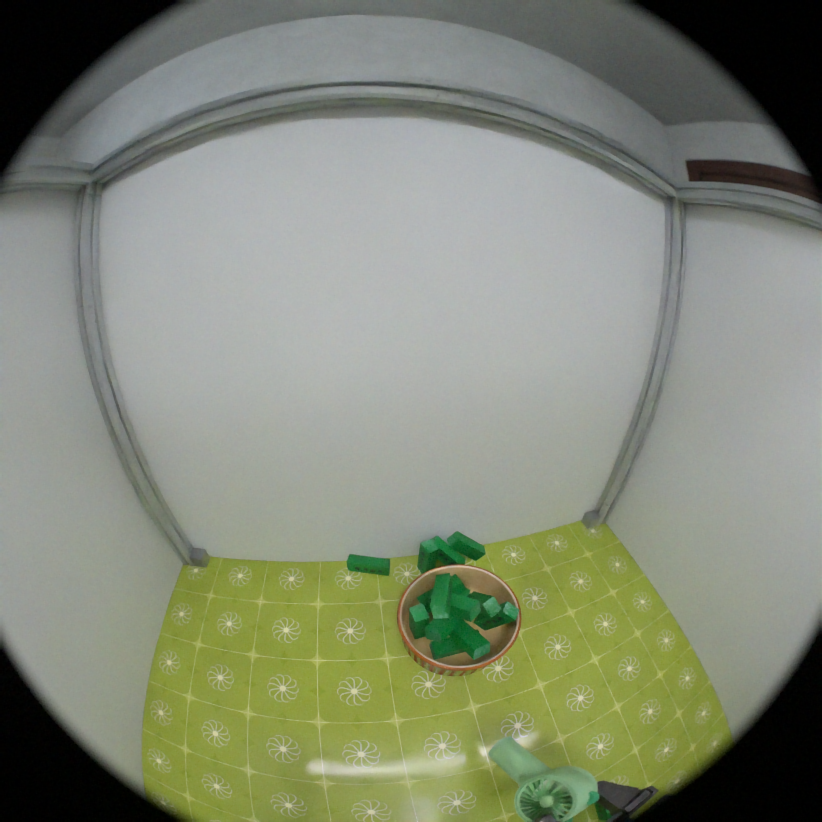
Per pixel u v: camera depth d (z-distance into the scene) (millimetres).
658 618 383
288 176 291
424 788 166
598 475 644
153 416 406
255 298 362
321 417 461
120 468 387
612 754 135
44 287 157
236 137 240
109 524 321
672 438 481
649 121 483
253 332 383
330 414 461
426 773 197
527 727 259
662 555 465
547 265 398
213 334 372
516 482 594
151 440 425
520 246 380
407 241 361
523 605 512
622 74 300
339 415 464
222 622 432
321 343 409
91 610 192
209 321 362
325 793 140
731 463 311
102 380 319
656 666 277
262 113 221
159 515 459
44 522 158
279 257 343
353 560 601
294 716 284
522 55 389
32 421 164
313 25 263
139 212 249
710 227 269
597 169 318
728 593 236
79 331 268
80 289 242
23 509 117
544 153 307
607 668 325
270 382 421
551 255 390
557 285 415
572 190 339
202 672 310
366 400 459
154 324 341
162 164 222
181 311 344
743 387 282
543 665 375
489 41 359
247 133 241
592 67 349
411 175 316
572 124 249
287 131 255
